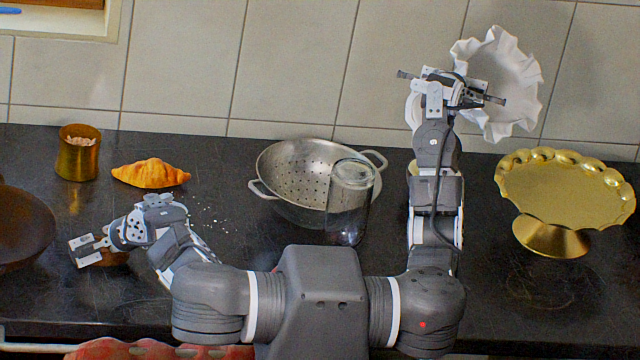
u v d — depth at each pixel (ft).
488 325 10.492
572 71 11.712
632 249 11.342
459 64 10.066
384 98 11.646
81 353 9.826
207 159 11.411
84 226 10.654
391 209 11.283
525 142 11.972
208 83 11.421
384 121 11.742
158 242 9.443
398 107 11.697
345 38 11.366
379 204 11.306
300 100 11.575
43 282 10.179
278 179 11.160
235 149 11.551
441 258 8.992
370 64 11.493
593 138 12.022
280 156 11.170
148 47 11.226
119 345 9.871
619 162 12.140
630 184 11.942
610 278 11.055
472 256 11.015
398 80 11.584
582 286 10.944
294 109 11.606
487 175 11.763
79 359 9.821
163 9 11.093
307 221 10.741
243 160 11.465
